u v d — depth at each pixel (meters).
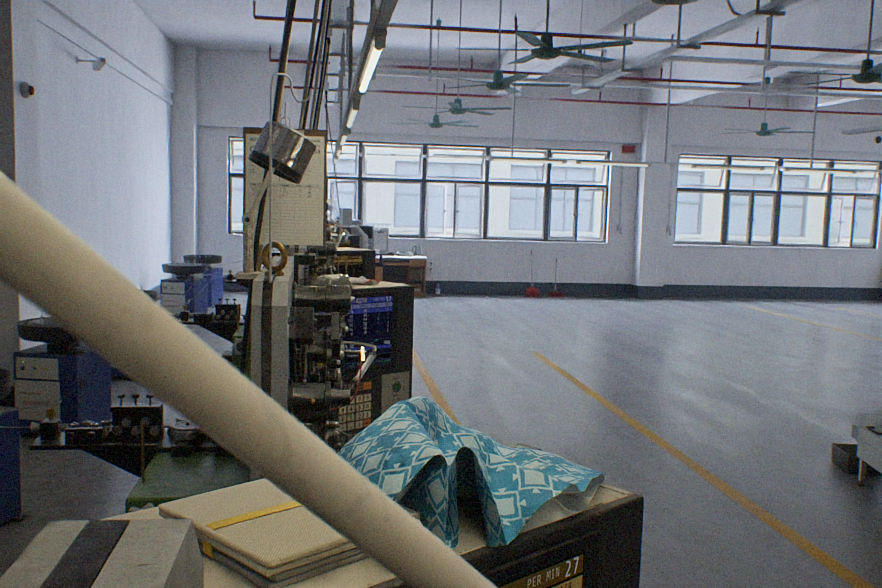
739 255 18.184
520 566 0.712
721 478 5.904
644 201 17.356
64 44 9.353
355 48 15.676
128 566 0.388
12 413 4.708
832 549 4.711
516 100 17.072
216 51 16.211
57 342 6.512
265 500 0.726
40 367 6.386
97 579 0.374
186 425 2.097
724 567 4.429
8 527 4.684
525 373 9.403
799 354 11.213
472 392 8.375
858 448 5.838
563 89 17.173
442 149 17.230
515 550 0.714
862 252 18.551
